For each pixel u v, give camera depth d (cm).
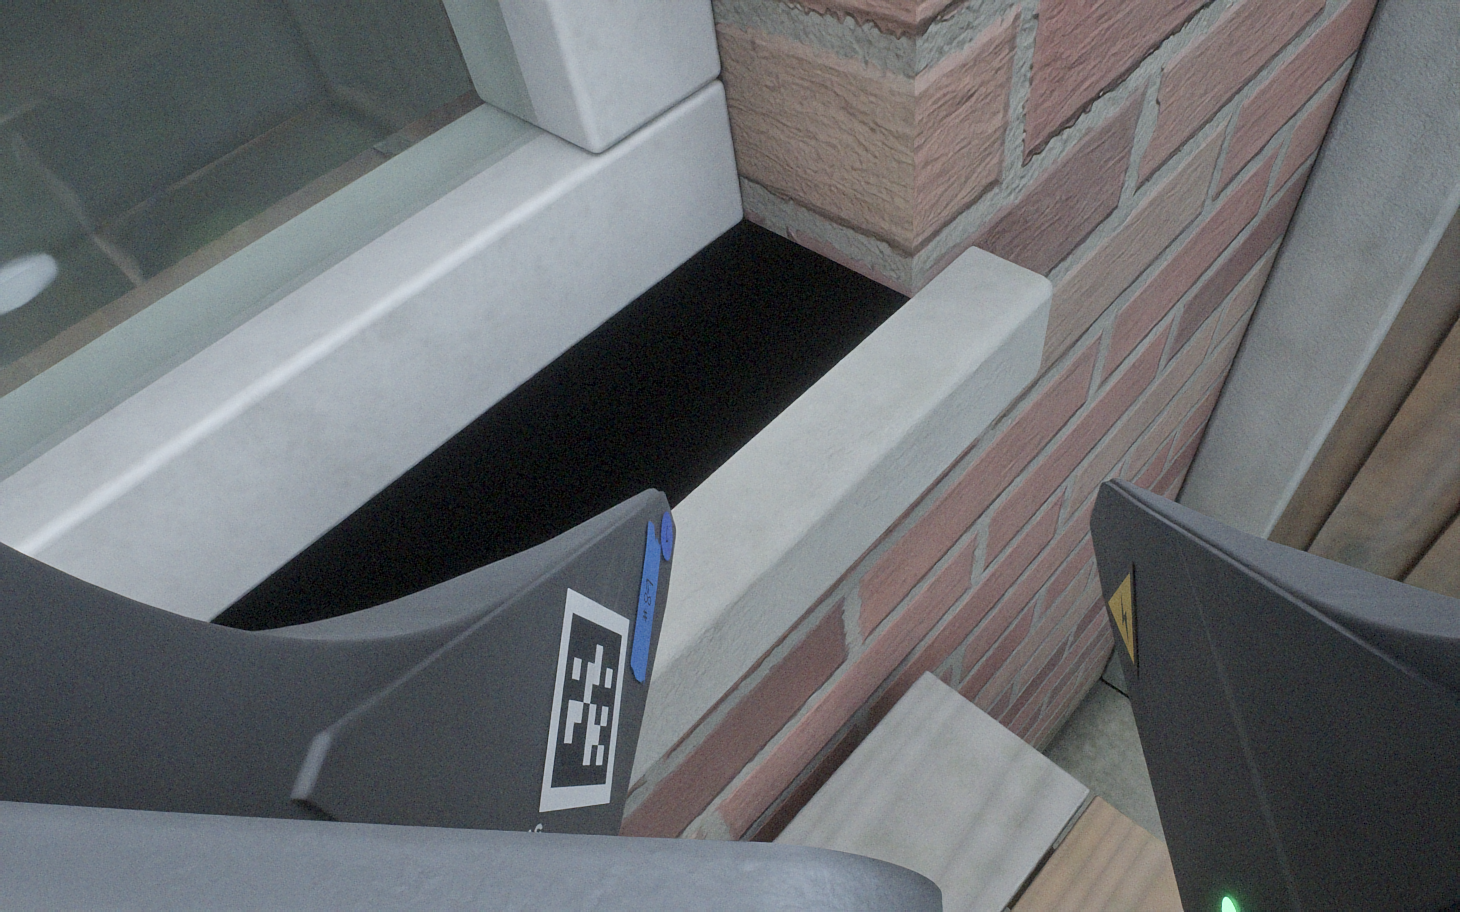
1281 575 8.2
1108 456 66.0
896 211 29.2
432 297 26.8
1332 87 60.2
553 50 26.3
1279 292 75.7
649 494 14.0
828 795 48.2
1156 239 48.4
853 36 25.8
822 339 30.9
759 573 25.9
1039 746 126.1
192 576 25.6
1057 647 93.2
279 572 27.9
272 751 5.6
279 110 152.3
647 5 27.0
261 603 27.3
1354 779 6.8
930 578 49.4
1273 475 88.7
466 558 27.2
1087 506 69.3
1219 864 9.6
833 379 29.7
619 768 12.3
